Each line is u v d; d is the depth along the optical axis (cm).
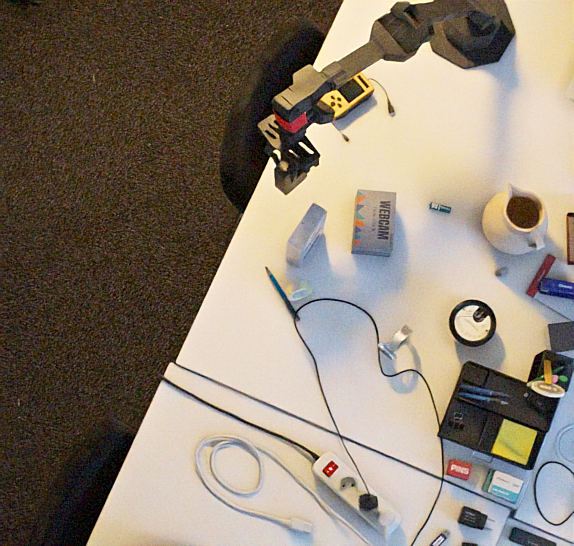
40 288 330.4
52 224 334.1
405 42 232.2
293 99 222.9
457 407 246.5
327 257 255.9
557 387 236.7
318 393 250.0
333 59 264.9
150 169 337.6
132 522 245.0
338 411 249.3
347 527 245.3
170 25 346.5
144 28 346.2
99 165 337.7
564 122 262.7
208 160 338.4
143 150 338.7
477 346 247.9
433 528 245.4
